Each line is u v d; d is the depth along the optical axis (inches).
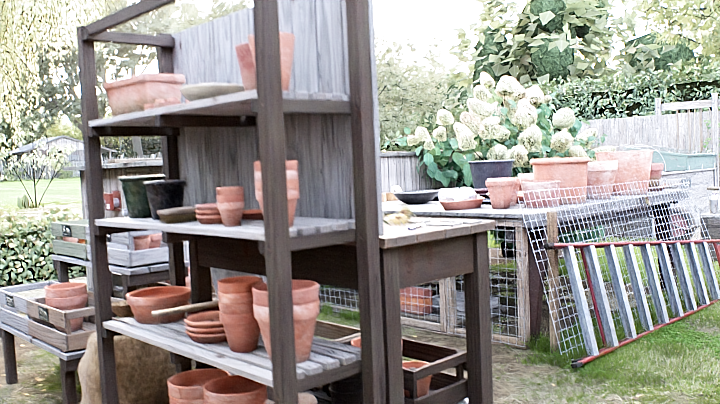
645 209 186.27
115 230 93.88
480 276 86.06
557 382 117.19
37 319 118.89
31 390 125.81
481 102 238.29
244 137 88.92
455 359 87.67
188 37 97.20
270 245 63.59
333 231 70.38
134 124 92.41
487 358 87.31
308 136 79.56
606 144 496.37
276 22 62.81
